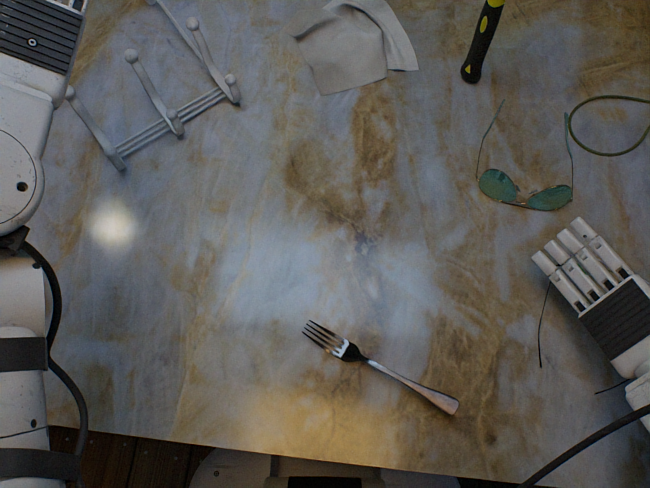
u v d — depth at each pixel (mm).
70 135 798
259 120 804
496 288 701
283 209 747
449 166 770
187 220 743
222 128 799
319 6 888
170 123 787
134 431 638
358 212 744
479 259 716
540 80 827
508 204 747
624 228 731
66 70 435
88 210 750
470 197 751
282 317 689
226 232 735
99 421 643
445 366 664
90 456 1373
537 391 651
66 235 736
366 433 635
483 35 737
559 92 818
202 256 722
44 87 427
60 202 755
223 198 755
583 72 832
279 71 838
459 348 672
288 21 877
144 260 721
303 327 684
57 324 418
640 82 824
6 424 352
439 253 720
